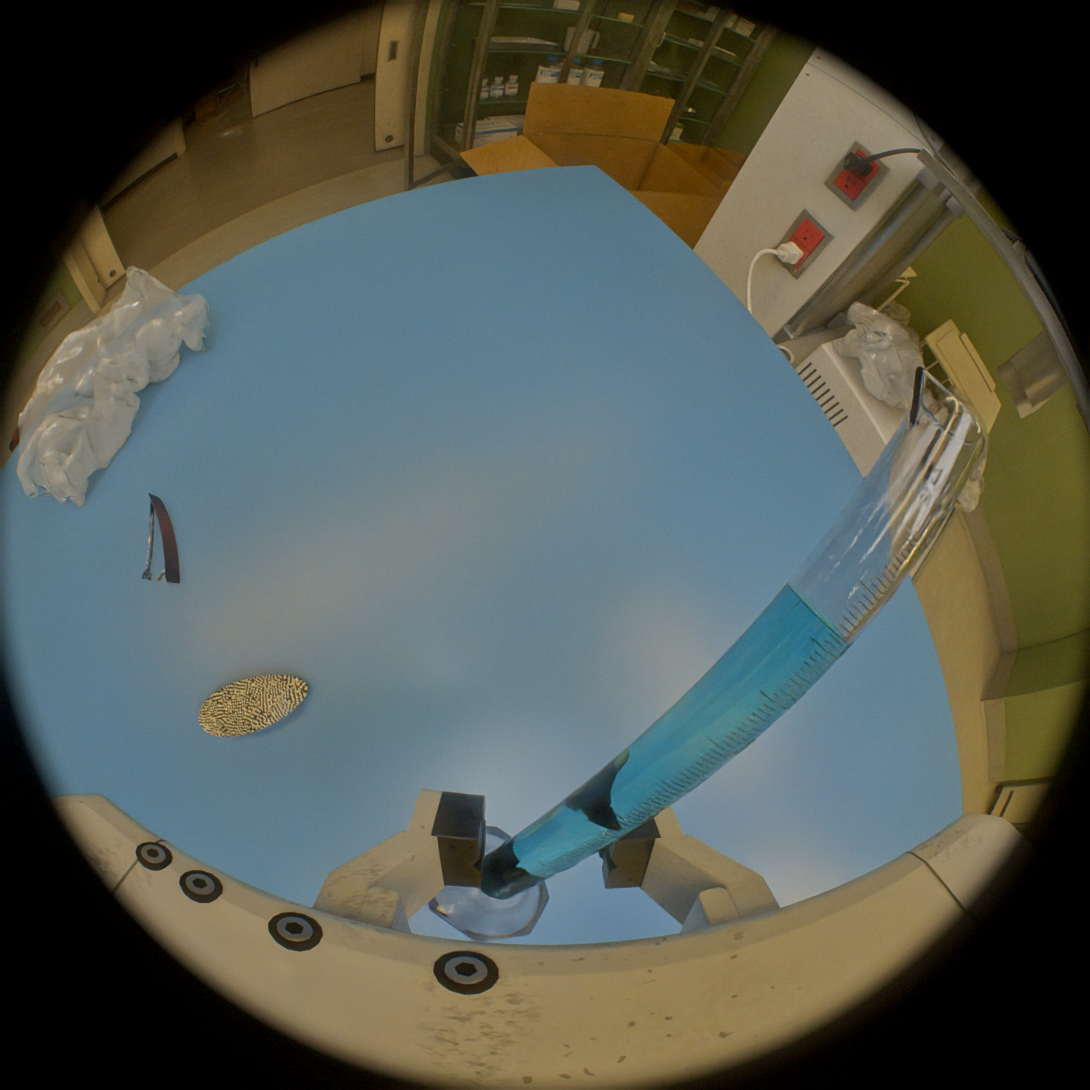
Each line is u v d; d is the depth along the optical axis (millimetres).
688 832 295
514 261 416
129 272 1051
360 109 1638
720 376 423
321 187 1330
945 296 1111
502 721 298
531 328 392
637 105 972
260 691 252
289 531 302
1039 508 1012
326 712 274
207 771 236
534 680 310
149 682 242
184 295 335
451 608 312
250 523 297
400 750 278
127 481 276
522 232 433
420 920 238
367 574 307
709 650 340
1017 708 1029
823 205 448
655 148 1206
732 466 393
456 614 312
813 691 349
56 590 225
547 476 353
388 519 320
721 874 59
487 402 362
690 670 333
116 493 271
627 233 468
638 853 73
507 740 294
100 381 287
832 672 358
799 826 311
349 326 359
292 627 285
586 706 311
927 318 1275
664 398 398
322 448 324
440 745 285
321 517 310
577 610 329
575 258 434
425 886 67
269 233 1213
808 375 559
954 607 1370
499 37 832
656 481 372
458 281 395
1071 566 823
